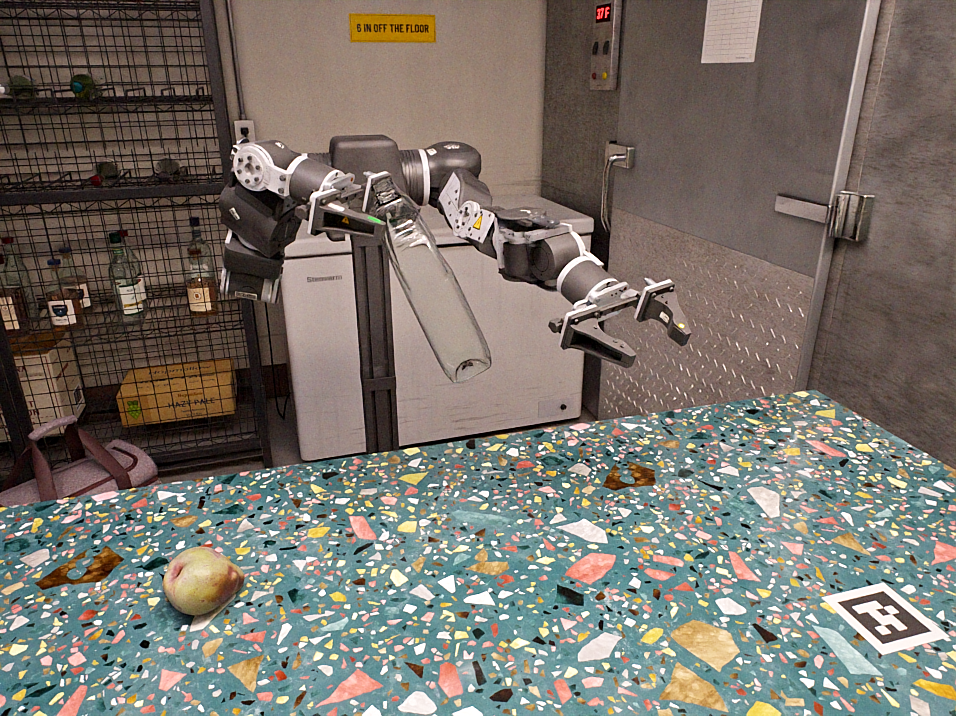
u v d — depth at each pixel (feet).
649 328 7.534
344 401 8.099
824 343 5.371
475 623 2.468
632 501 3.158
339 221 2.619
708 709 2.130
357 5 8.648
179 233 8.893
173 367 9.067
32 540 2.923
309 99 8.867
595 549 2.844
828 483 3.284
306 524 3.014
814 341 5.419
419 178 3.870
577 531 2.956
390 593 2.613
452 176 3.784
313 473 3.396
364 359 4.244
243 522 3.030
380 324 4.188
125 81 8.187
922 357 4.590
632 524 2.999
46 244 8.547
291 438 9.026
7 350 6.939
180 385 8.545
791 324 5.493
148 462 6.928
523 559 2.789
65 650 2.365
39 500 6.249
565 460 3.493
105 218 8.643
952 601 2.554
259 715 2.121
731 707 2.136
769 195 5.560
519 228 3.105
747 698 2.167
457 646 2.370
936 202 4.365
